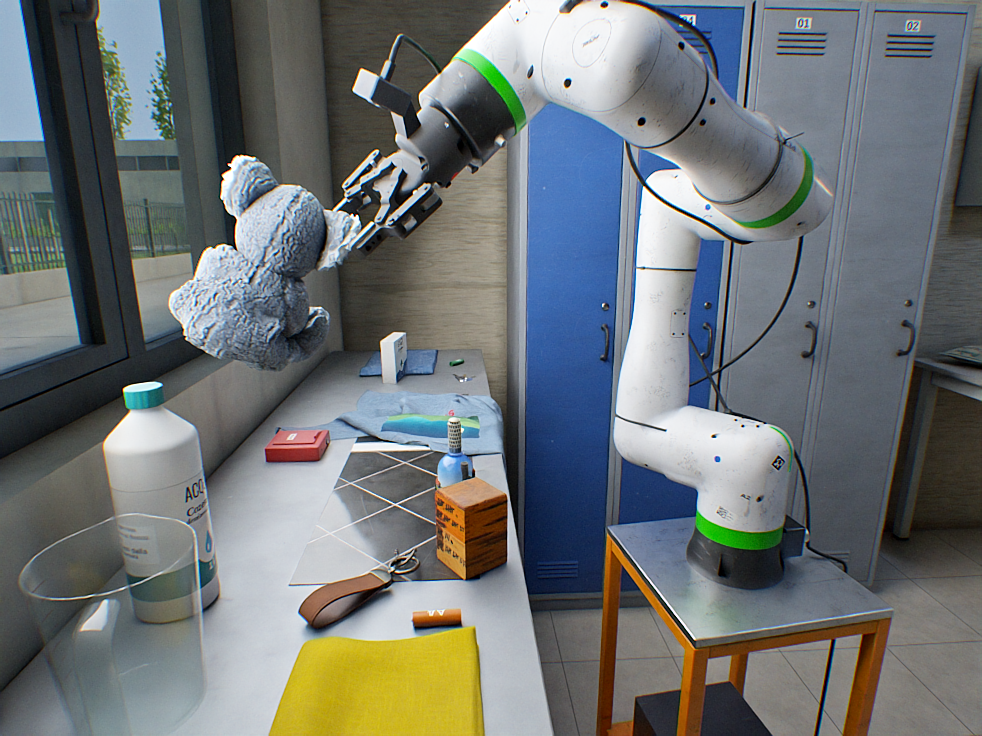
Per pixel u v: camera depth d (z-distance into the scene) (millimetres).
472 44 614
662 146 620
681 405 1026
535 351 1715
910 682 1632
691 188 921
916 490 2308
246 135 1390
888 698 1578
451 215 2039
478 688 511
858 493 1893
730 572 949
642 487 1846
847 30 1535
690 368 1753
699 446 945
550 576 1908
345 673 513
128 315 889
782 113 1581
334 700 484
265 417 1266
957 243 2158
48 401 711
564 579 1916
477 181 2015
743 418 957
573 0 559
